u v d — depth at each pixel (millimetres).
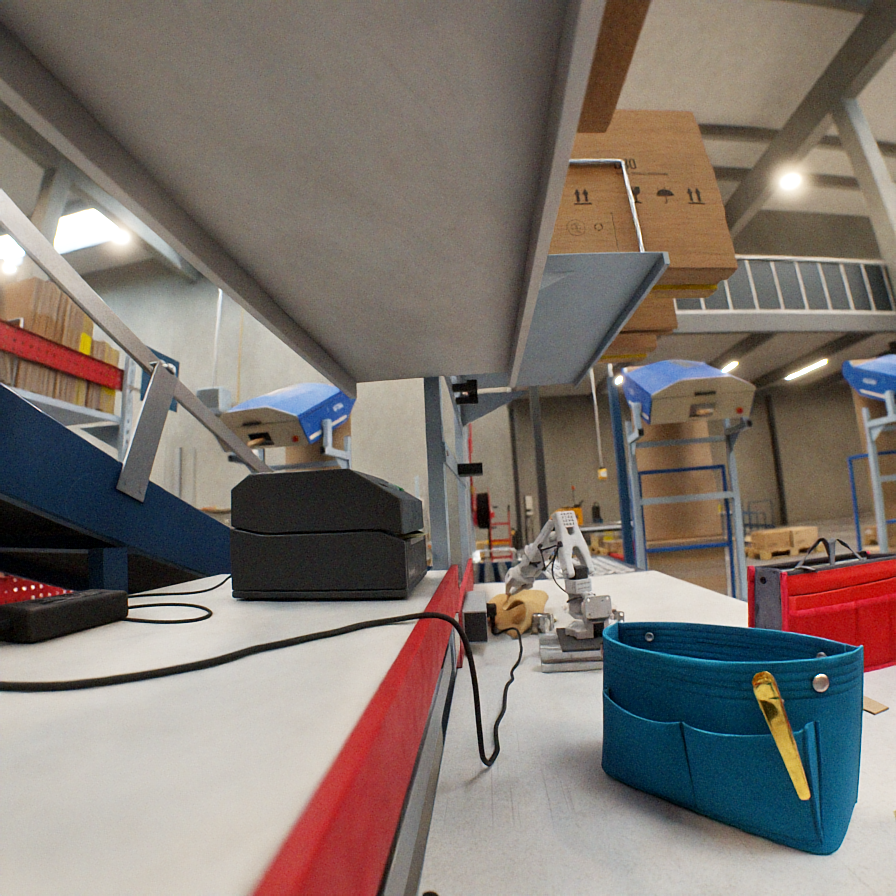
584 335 1338
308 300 514
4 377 1336
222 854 112
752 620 656
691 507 3437
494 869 308
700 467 3342
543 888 282
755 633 412
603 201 970
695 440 3301
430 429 846
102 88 205
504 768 466
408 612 472
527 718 591
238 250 397
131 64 195
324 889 112
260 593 548
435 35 207
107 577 570
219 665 297
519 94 250
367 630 401
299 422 2819
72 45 175
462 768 471
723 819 319
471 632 895
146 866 102
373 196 343
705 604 1121
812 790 270
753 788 297
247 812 135
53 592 1477
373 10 190
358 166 307
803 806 272
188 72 209
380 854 174
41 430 478
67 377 1639
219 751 177
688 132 989
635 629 499
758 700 299
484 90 247
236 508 565
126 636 361
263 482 568
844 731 292
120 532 607
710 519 3383
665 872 281
